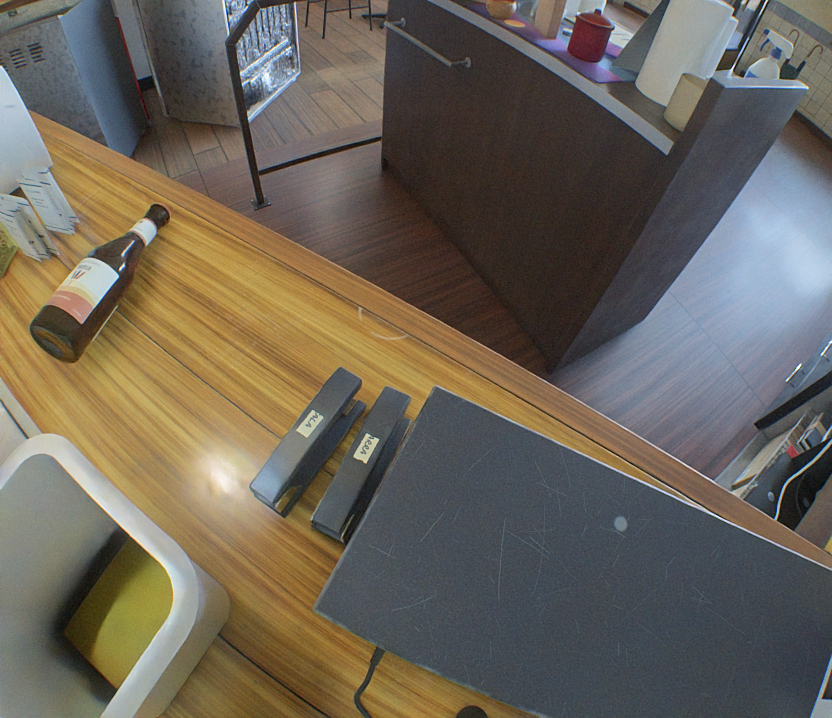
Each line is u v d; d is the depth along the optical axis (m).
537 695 0.215
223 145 2.218
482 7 1.135
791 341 1.853
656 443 1.513
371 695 0.288
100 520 0.287
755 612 0.240
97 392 0.391
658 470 0.399
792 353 1.812
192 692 0.272
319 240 1.876
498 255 1.604
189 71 2.013
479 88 1.272
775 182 2.698
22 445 0.212
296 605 0.318
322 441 0.382
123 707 0.154
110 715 0.150
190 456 0.370
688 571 0.256
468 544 0.260
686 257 1.407
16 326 0.420
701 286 1.963
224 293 0.464
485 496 0.276
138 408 0.388
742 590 0.248
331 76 2.708
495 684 0.218
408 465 0.283
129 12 2.083
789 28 3.220
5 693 0.167
